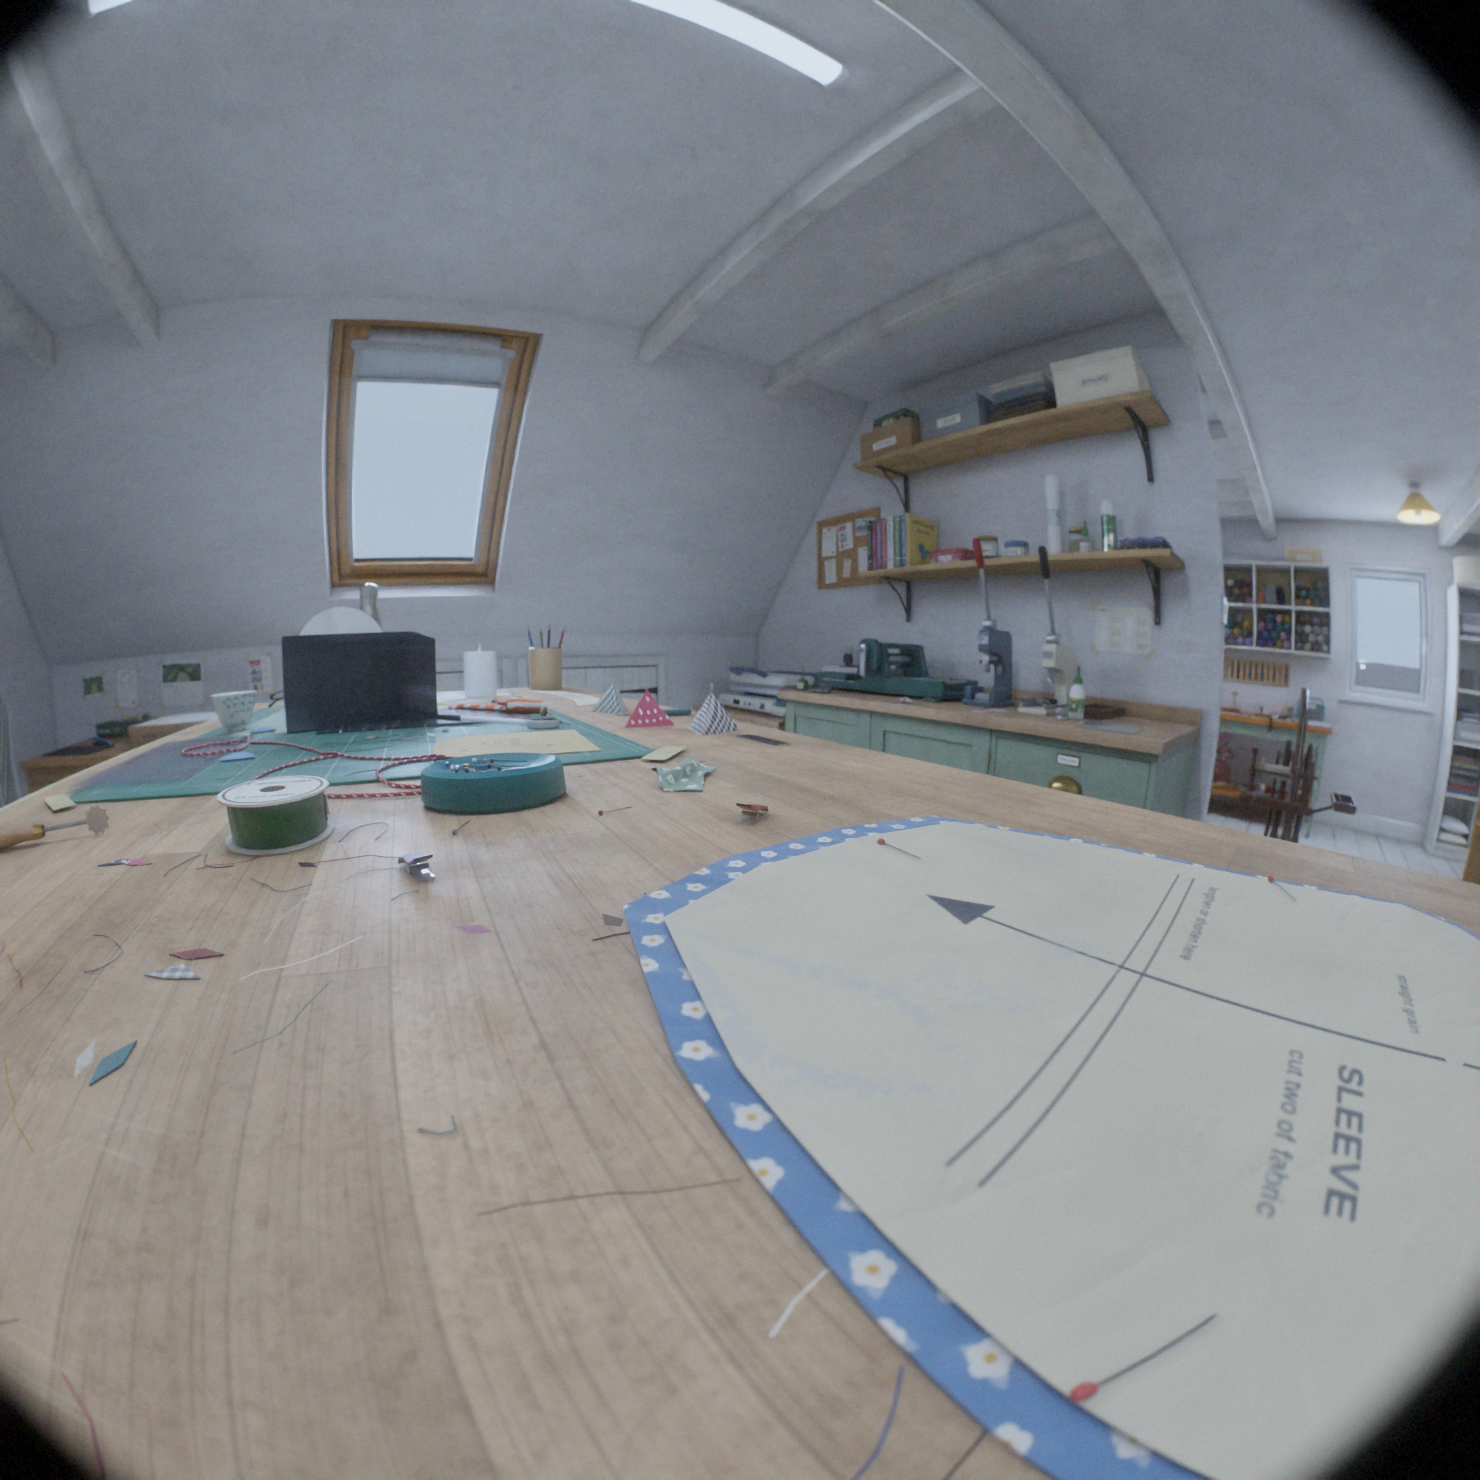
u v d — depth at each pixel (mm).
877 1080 113
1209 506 1148
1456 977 53
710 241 1222
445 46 415
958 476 1987
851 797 392
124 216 406
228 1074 89
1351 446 1210
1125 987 131
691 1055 128
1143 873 212
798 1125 99
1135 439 1319
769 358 1971
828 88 592
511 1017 142
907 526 2001
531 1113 105
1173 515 1263
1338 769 2269
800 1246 72
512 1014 143
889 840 288
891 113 662
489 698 1132
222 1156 65
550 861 267
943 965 161
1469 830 1101
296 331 1193
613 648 2875
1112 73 342
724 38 497
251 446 1386
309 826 262
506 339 1665
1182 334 1014
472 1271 60
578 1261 67
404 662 745
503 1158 90
